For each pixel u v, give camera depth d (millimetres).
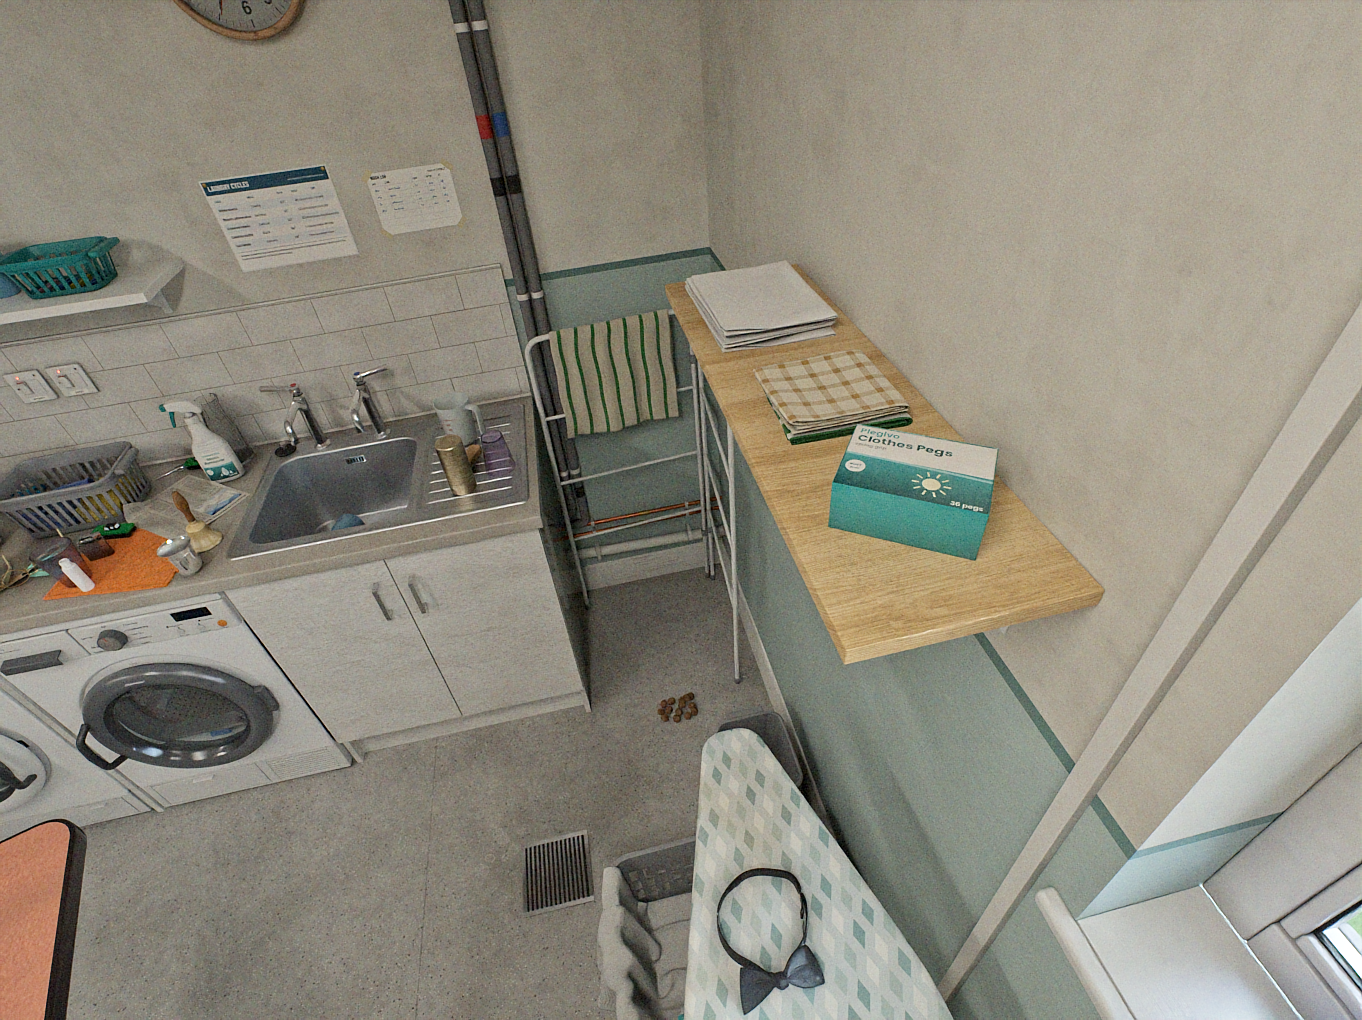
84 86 1445
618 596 2665
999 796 875
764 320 1018
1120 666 612
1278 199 405
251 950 1796
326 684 1906
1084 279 568
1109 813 664
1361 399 374
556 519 2360
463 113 1616
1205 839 658
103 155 1525
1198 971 709
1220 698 511
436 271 1833
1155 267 498
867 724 1351
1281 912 672
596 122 1686
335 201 1675
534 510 1677
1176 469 513
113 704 1751
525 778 2111
